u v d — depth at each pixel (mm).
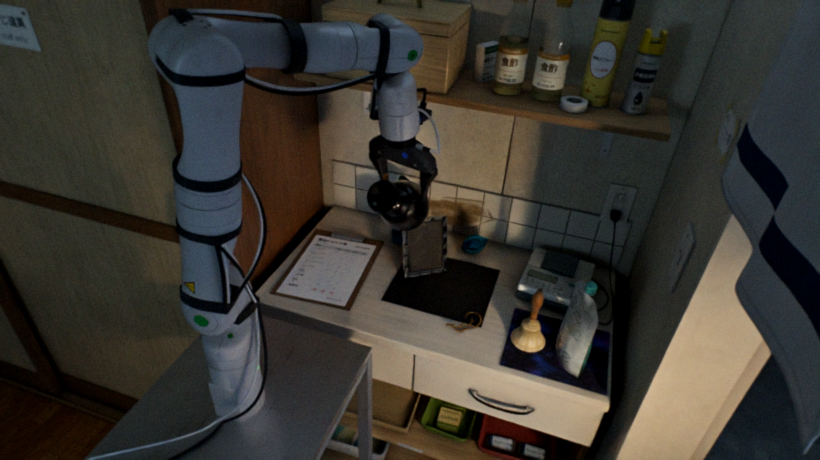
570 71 1275
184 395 1085
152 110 1118
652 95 1244
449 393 1315
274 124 1360
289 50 727
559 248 1543
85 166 1290
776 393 2252
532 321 1232
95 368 1866
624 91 1259
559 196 1463
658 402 1011
